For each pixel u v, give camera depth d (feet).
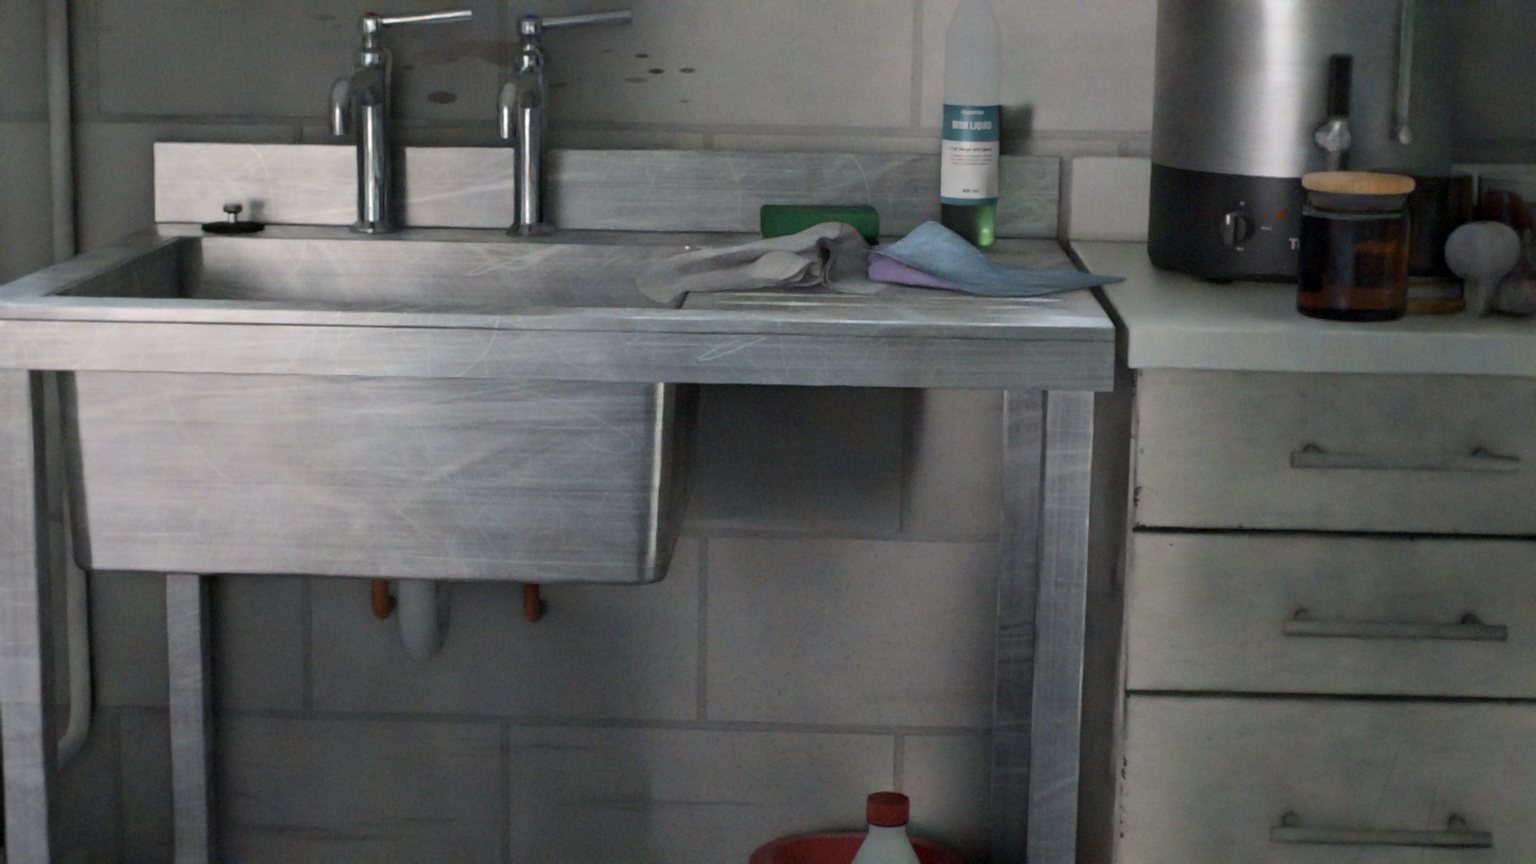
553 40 8.162
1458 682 6.586
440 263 7.919
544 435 6.621
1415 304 6.636
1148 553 6.553
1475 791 6.641
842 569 8.451
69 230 8.268
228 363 6.447
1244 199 7.045
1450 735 6.615
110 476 6.690
